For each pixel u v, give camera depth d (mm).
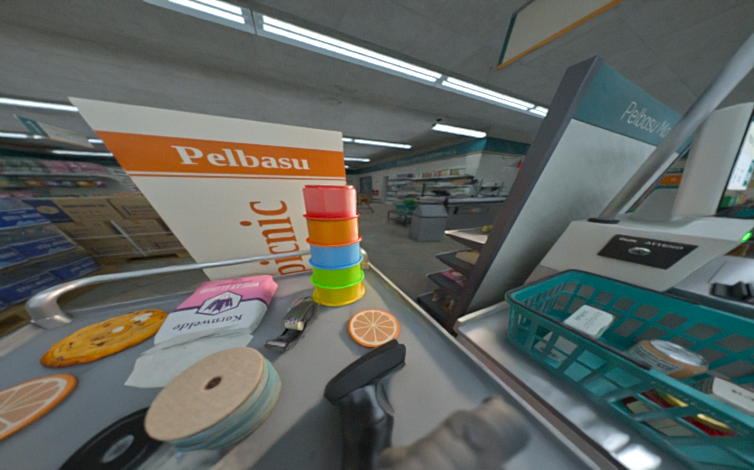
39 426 157
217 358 163
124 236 1643
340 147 420
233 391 137
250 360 161
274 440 149
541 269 577
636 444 252
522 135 3995
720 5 1204
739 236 331
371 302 329
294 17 1144
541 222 579
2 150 4918
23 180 3191
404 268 1663
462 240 684
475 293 684
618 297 411
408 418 164
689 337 339
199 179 353
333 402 159
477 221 3067
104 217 1479
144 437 146
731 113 308
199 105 2711
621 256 417
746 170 404
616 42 1512
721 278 409
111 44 1561
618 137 477
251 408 140
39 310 257
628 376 342
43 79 2072
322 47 1330
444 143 4594
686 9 1232
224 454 141
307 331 262
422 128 3708
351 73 1937
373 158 7516
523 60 1729
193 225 391
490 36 1458
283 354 226
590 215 720
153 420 120
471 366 210
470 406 173
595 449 258
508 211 484
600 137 444
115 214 1494
